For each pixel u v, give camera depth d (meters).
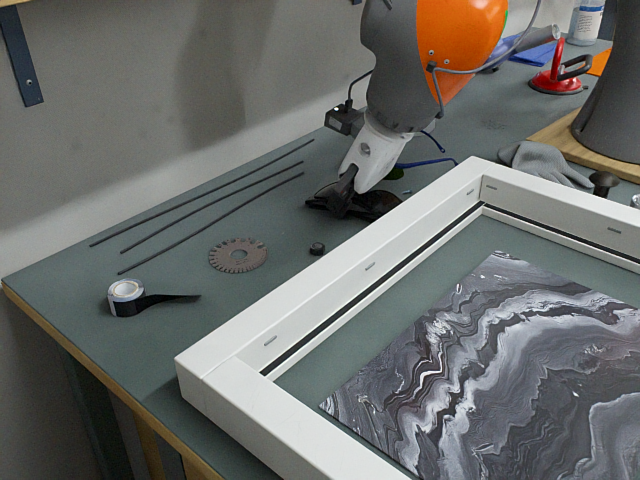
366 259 0.777
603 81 1.090
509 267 0.848
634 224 0.827
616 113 1.060
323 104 1.253
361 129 0.845
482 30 0.687
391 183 1.051
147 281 0.840
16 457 1.008
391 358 0.710
